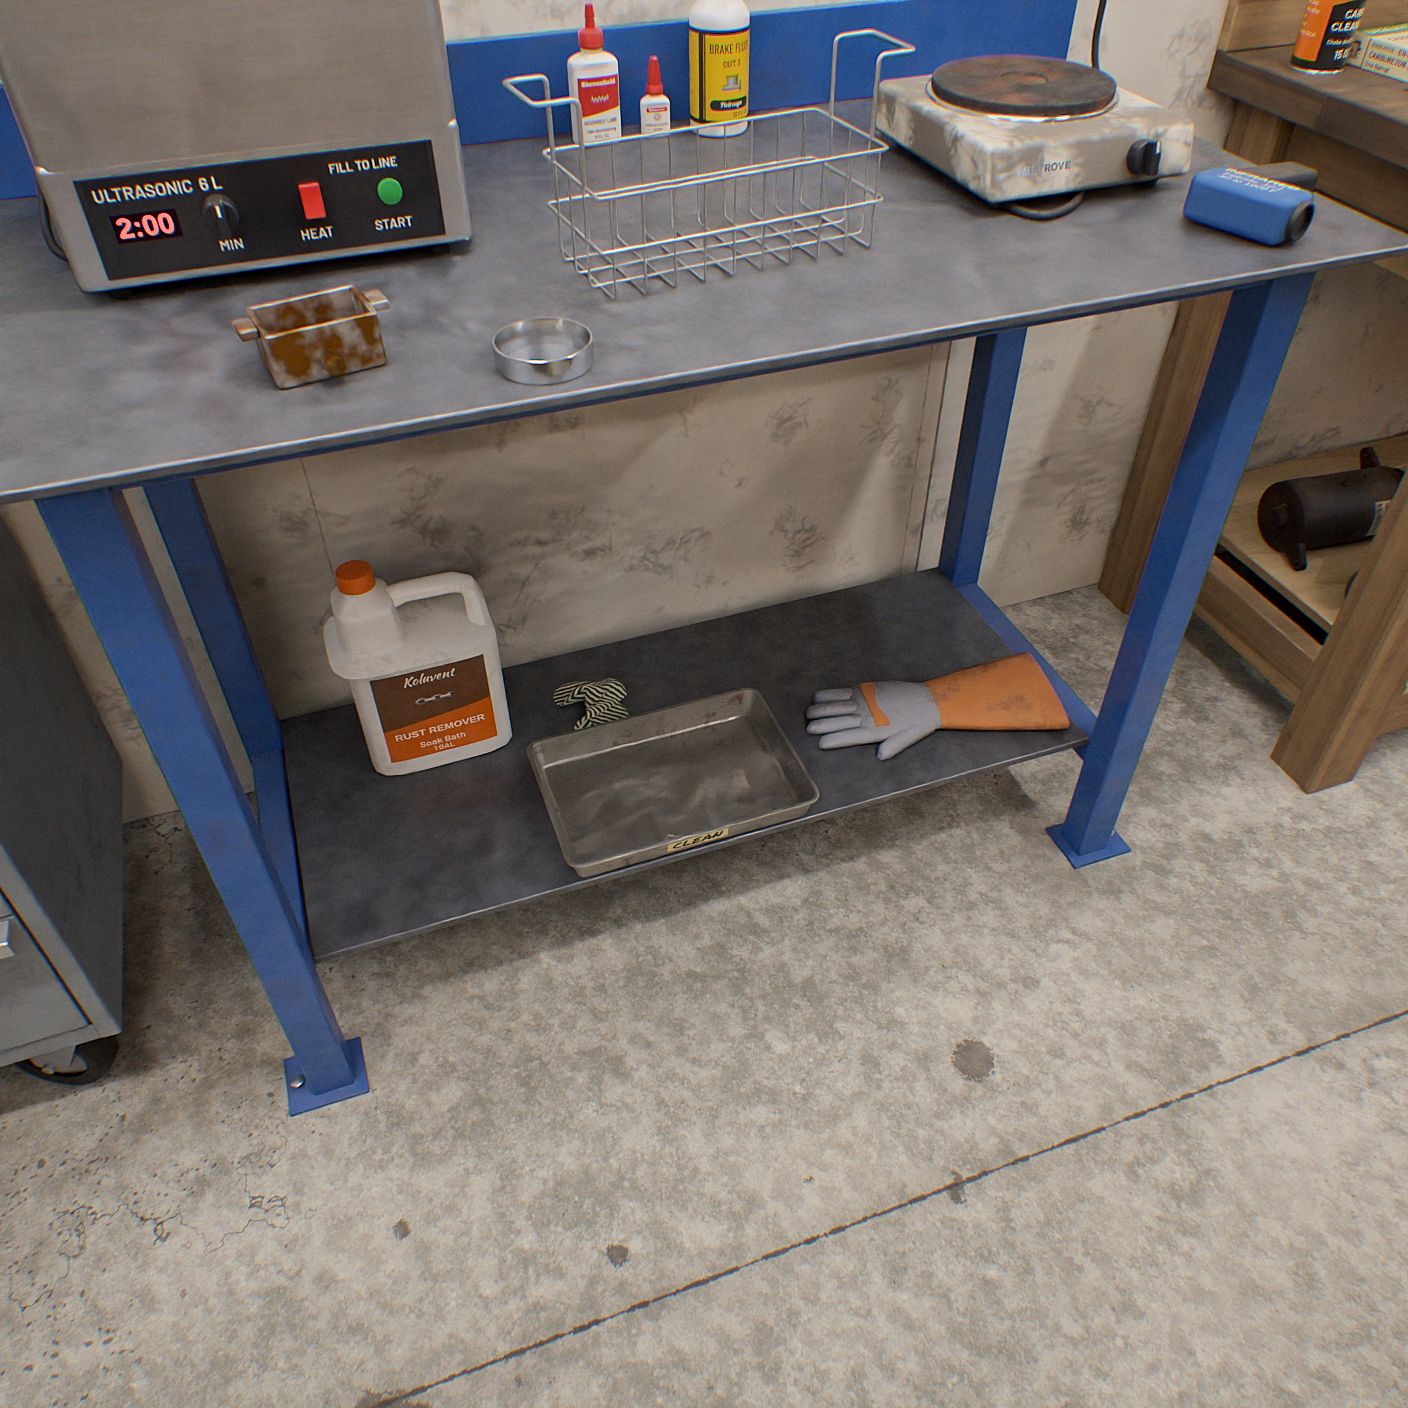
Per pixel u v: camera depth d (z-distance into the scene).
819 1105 1.397
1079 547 2.072
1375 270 1.884
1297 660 1.749
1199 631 2.055
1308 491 1.815
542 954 1.560
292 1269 1.261
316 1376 1.183
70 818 1.306
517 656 1.787
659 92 1.245
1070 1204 1.307
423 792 1.506
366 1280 1.252
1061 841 1.692
